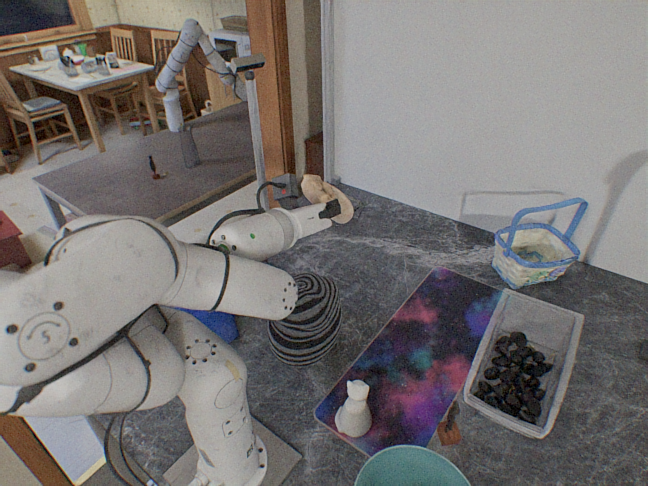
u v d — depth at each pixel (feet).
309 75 6.006
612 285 3.720
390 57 4.201
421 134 4.392
